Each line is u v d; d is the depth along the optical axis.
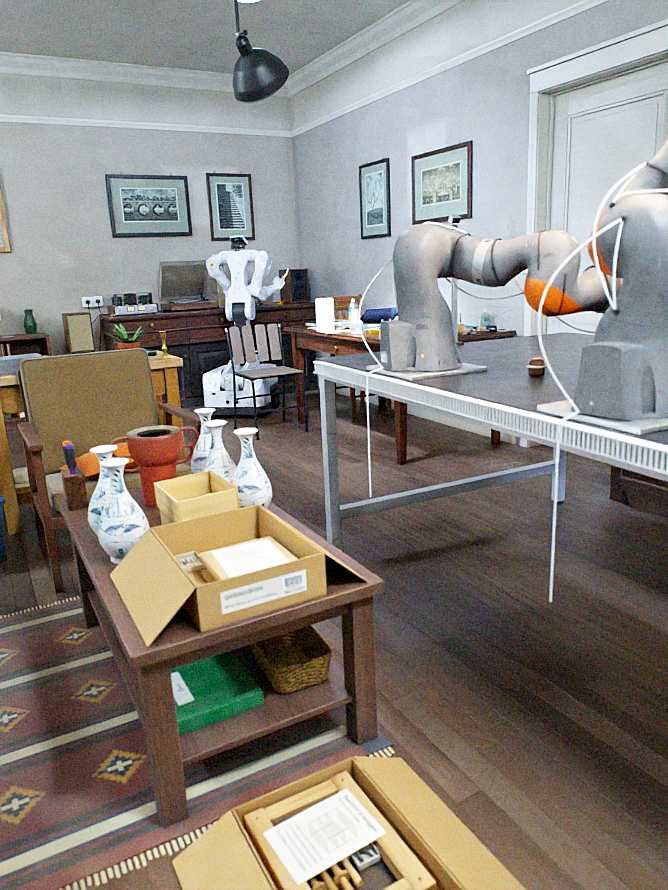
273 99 6.262
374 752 1.659
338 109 5.631
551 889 1.276
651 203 1.290
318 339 4.709
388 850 1.324
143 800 1.534
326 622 2.286
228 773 1.608
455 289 2.748
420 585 2.521
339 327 4.783
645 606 2.296
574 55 3.484
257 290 5.480
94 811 1.507
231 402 5.430
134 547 1.679
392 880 1.297
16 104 5.269
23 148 5.356
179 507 1.761
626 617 2.232
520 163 3.973
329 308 4.530
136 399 3.172
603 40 3.357
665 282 1.295
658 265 1.283
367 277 5.659
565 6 3.518
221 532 1.796
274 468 4.089
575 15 3.474
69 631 2.288
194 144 5.998
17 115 5.275
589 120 3.638
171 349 5.864
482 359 2.365
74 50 5.116
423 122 4.692
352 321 4.372
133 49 5.162
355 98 5.383
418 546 2.870
